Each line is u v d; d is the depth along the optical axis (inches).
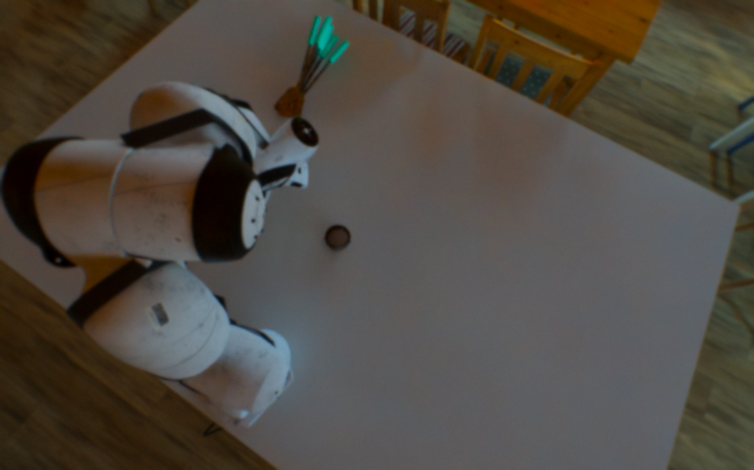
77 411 61.91
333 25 51.26
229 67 47.81
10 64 86.22
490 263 40.09
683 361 37.39
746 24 102.96
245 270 38.53
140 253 12.98
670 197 44.10
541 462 33.60
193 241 12.51
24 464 58.94
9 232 38.75
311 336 36.52
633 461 33.98
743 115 91.37
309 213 41.14
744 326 72.53
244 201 12.95
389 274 39.12
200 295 15.34
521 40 46.72
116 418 61.82
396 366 35.91
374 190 42.54
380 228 40.92
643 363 37.13
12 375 63.34
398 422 34.19
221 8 51.38
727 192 83.25
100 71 86.75
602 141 46.51
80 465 59.26
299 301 37.67
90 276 13.15
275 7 51.94
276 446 33.04
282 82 47.37
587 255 40.96
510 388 35.70
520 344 37.21
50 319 66.83
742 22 103.17
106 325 12.52
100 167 11.98
